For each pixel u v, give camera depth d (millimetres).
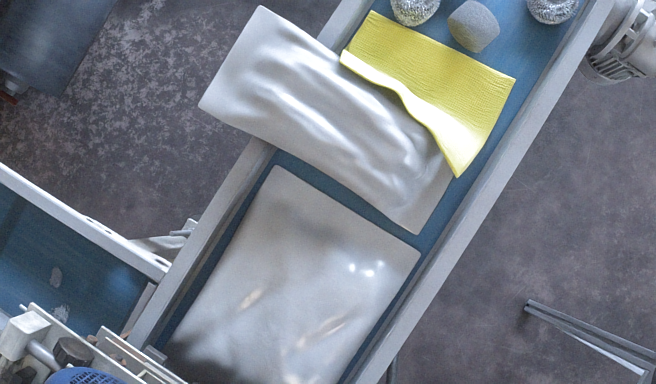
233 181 935
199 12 2006
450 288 1964
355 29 983
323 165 885
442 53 975
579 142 1987
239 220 984
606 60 1154
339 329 930
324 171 906
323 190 982
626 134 1988
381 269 959
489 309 1960
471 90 975
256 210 957
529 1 956
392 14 982
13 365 800
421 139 892
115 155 1983
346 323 931
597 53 1010
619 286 1964
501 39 978
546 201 1977
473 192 976
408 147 876
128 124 1988
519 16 977
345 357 937
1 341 732
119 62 1998
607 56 1155
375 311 947
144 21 2005
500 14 978
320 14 2006
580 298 1962
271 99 852
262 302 930
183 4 2007
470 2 920
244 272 929
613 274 1966
